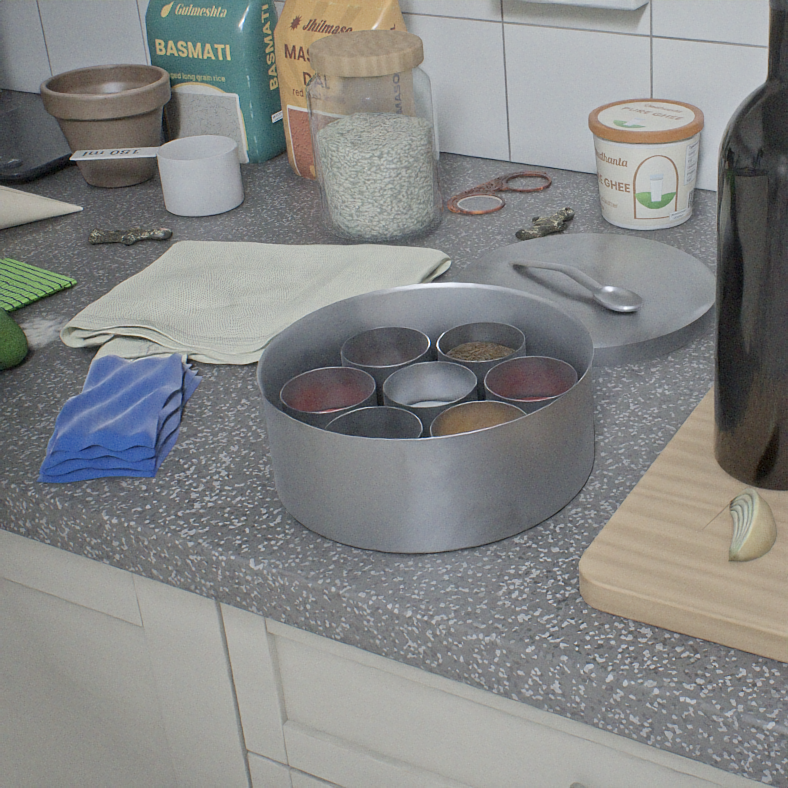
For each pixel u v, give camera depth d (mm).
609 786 698
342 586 687
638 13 1162
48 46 1503
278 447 729
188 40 1260
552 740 703
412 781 762
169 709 845
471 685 668
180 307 969
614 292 950
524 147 1270
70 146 1229
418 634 670
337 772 791
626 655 633
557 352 832
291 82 1215
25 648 905
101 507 759
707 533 692
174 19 1259
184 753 857
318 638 748
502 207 1172
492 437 690
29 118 1396
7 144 1317
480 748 732
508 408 750
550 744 705
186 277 1006
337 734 786
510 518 716
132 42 1443
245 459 803
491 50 1243
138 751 892
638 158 1084
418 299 854
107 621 847
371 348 845
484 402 753
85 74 1270
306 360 819
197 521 744
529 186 1222
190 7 1260
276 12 1281
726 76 1148
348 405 805
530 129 1259
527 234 1096
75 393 883
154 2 1277
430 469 687
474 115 1281
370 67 1040
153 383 845
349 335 842
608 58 1192
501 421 756
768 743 593
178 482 781
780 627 622
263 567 706
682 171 1101
